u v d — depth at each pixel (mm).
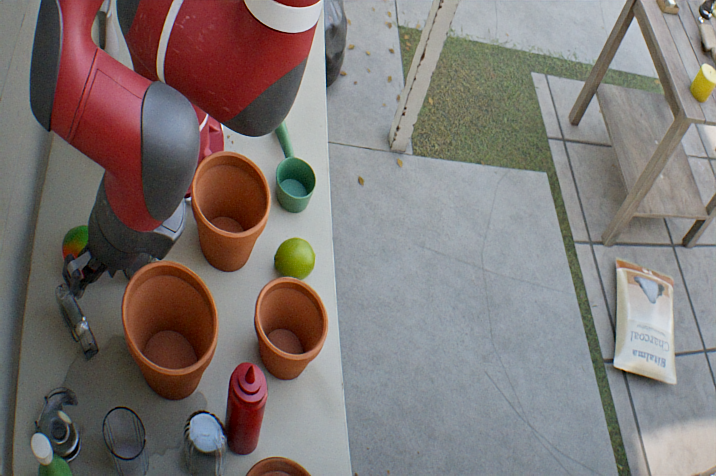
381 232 2249
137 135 596
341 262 2116
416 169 2474
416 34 2911
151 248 699
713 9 2561
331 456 959
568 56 3232
